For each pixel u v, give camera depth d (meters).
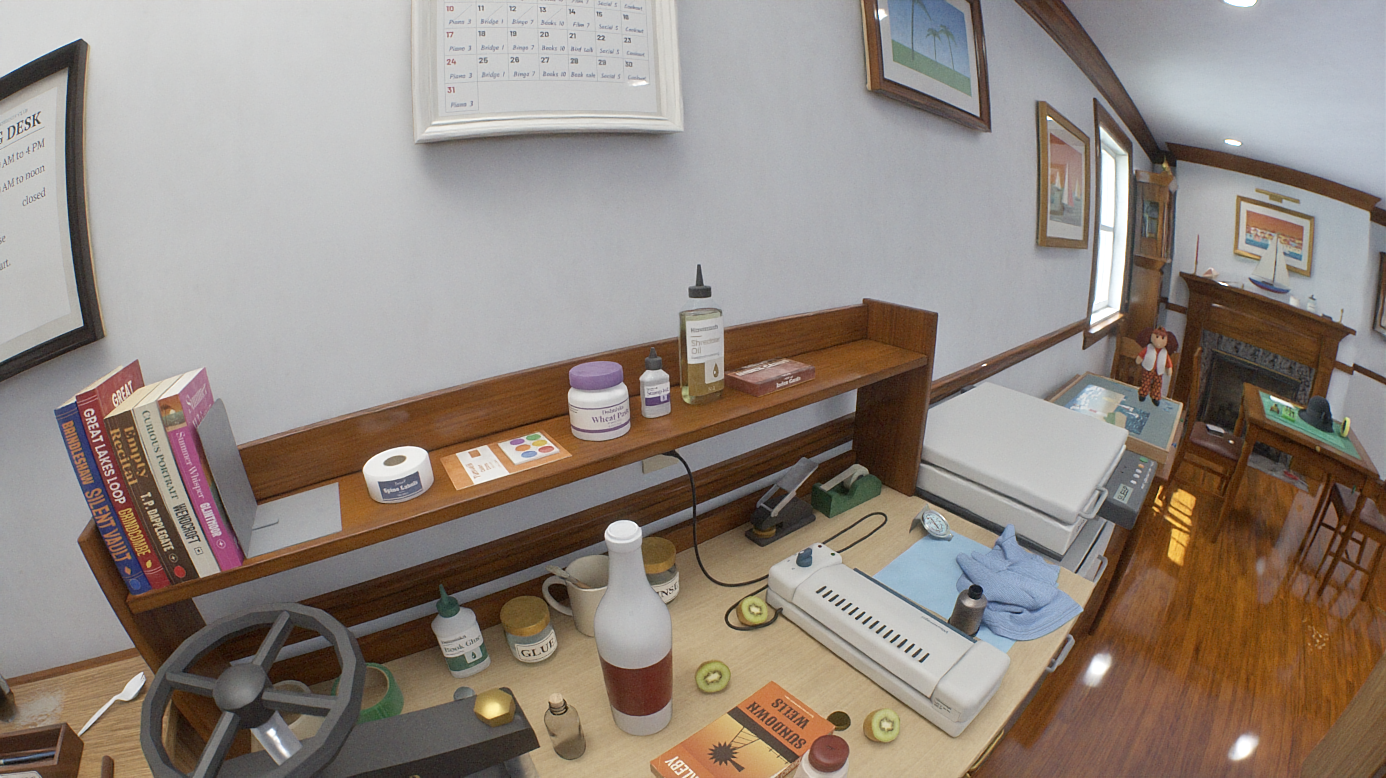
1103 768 1.030
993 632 0.651
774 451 1.004
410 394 0.635
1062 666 1.465
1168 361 1.580
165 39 0.305
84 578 0.405
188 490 0.355
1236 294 2.440
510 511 0.765
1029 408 1.175
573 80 0.590
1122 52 1.403
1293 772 0.570
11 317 0.272
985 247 1.317
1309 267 1.764
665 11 0.604
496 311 0.666
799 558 0.740
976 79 1.063
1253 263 2.271
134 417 0.310
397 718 0.335
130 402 0.328
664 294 0.796
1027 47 1.241
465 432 0.647
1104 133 1.981
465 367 0.666
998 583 0.692
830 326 0.954
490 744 0.335
